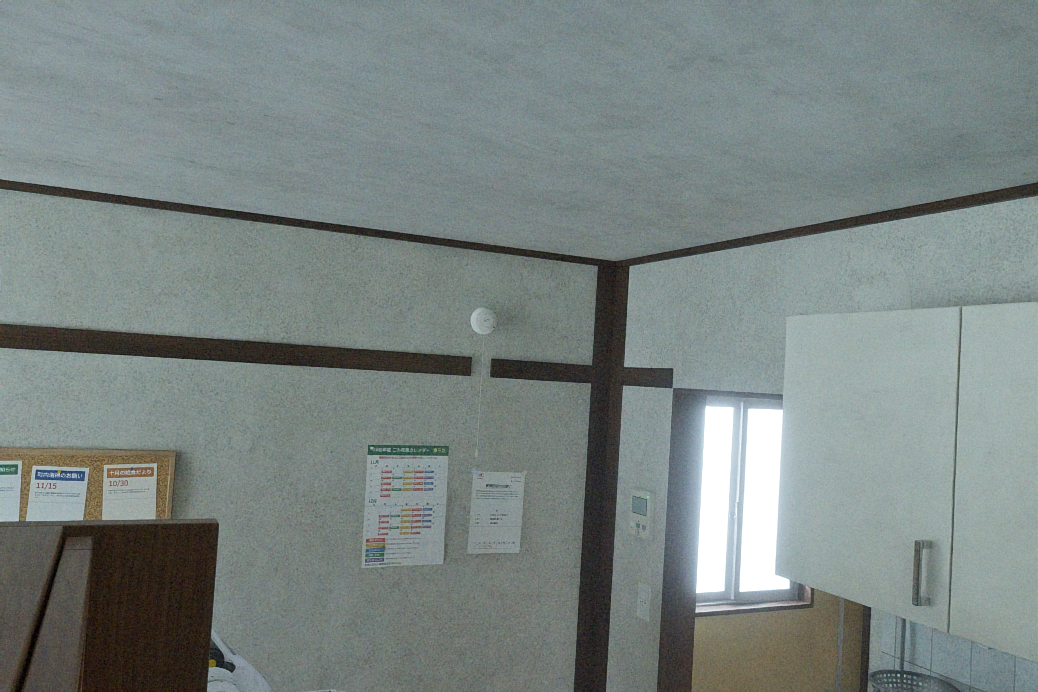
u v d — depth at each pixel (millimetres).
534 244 3022
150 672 590
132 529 586
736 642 3569
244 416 2728
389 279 2939
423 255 2993
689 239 2730
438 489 3003
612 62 1268
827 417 1821
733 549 3680
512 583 3128
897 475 1649
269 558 2757
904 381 1650
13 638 341
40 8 1196
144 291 2606
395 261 2949
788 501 1908
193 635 602
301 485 2803
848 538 1746
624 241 2843
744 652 3587
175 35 1266
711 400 3638
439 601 3006
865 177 1837
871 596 1684
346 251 2875
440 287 3019
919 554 1554
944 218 2011
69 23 1244
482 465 3081
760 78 1296
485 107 1516
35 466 2464
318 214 2685
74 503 2506
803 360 1897
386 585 2924
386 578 2924
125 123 1764
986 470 1482
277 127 1725
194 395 2664
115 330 2570
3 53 1388
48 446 2491
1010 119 1412
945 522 1547
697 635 3483
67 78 1496
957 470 1533
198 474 2667
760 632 3625
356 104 1544
